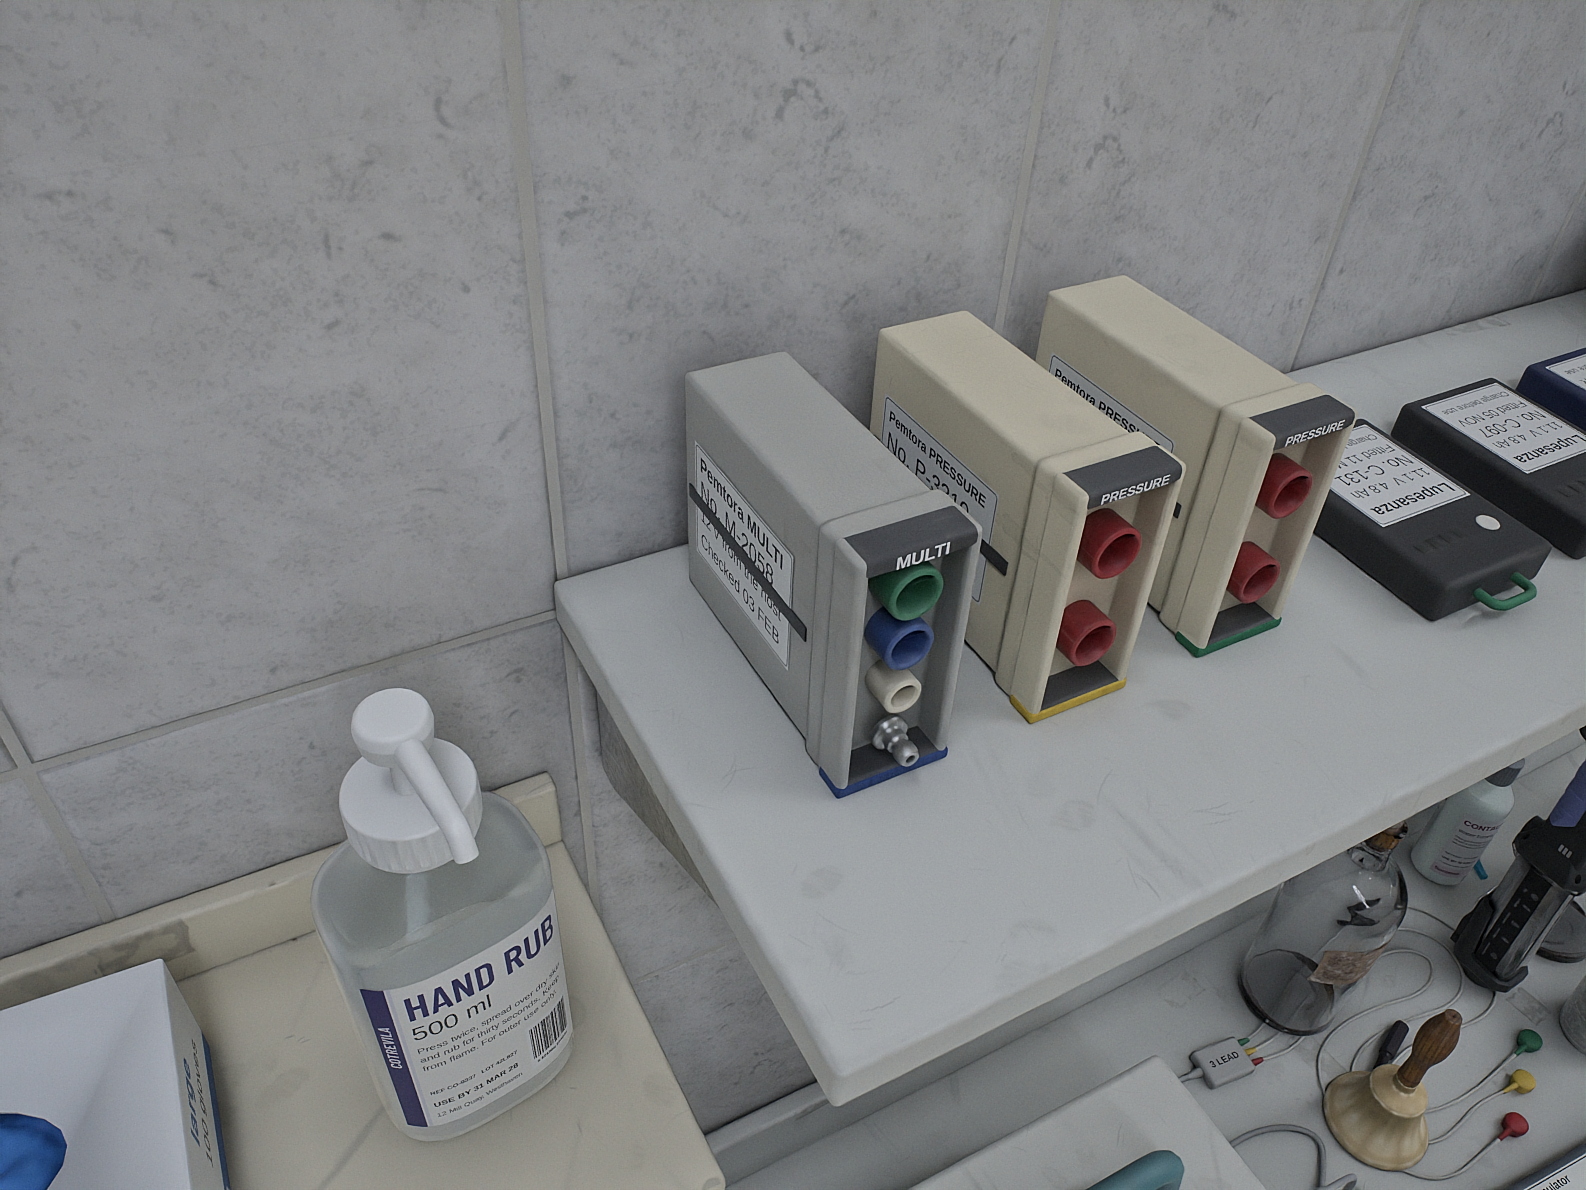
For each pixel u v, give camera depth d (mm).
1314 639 481
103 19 304
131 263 343
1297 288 606
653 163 401
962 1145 949
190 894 498
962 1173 718
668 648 460
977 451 422
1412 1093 928
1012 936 372
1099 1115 749
